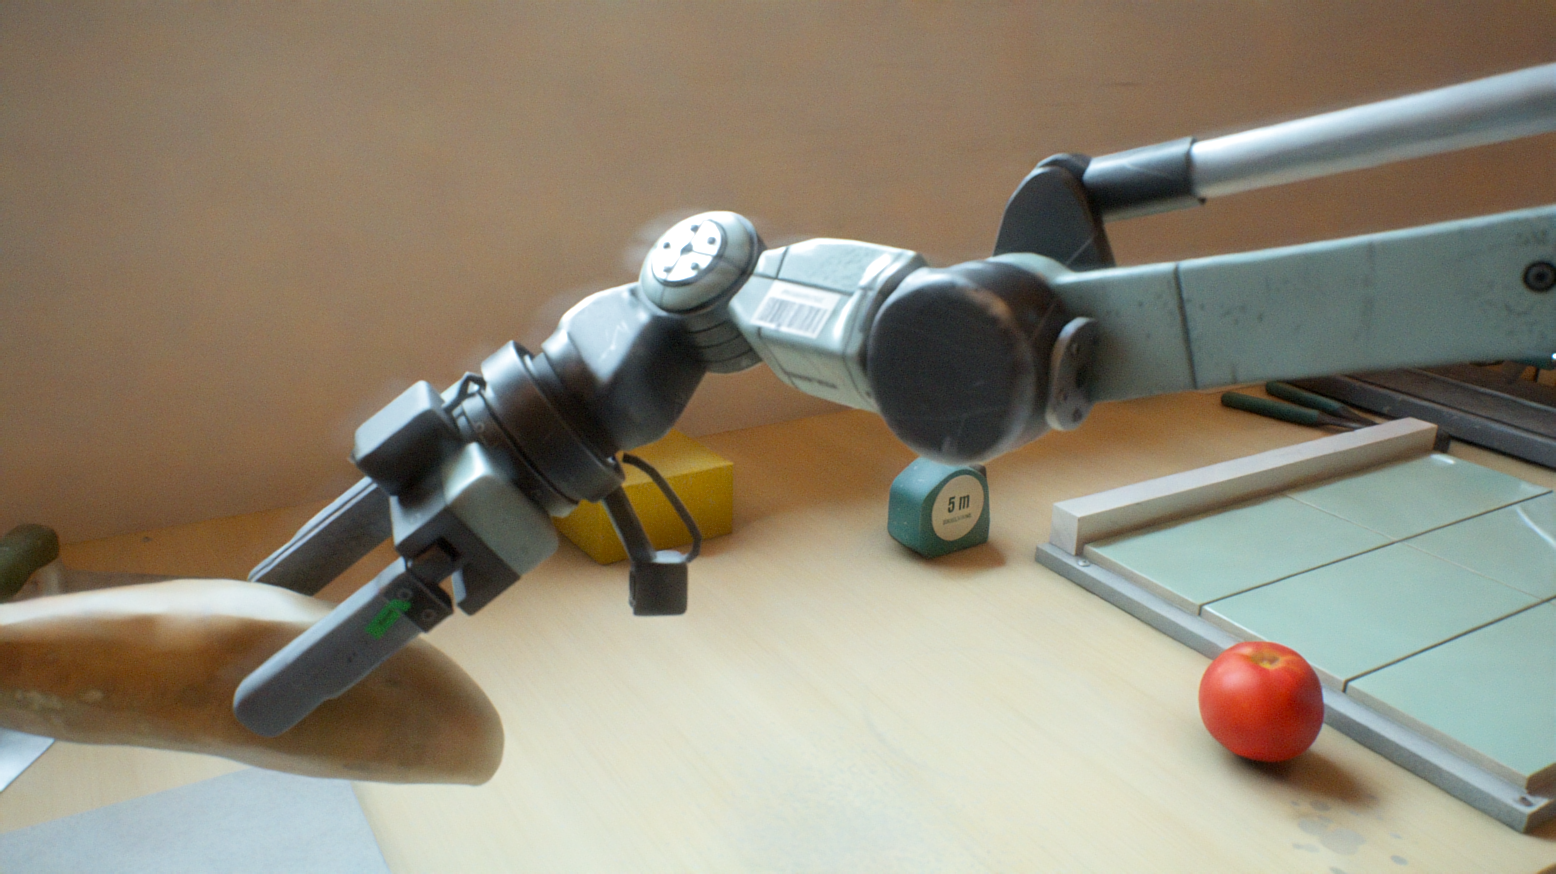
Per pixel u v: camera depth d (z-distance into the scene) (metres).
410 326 0.958
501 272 0.983
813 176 1.108
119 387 0.864
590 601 0.792
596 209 1.009
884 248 0.358
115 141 0.818
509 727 0.656
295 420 0.934
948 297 0.316
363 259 0.924
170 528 0.875
